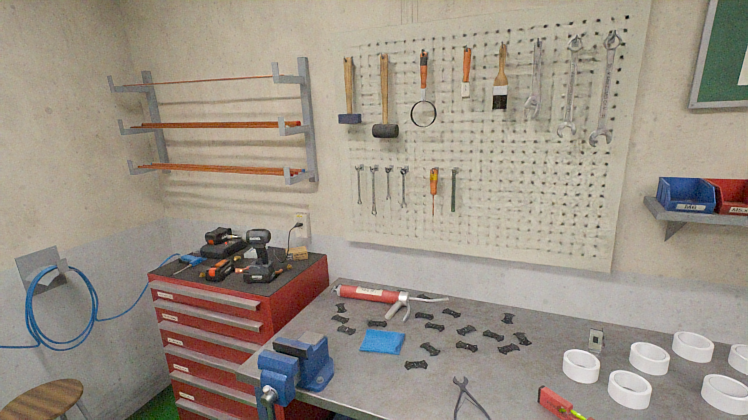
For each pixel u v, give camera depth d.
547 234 1.491
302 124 1.832
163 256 2.424
